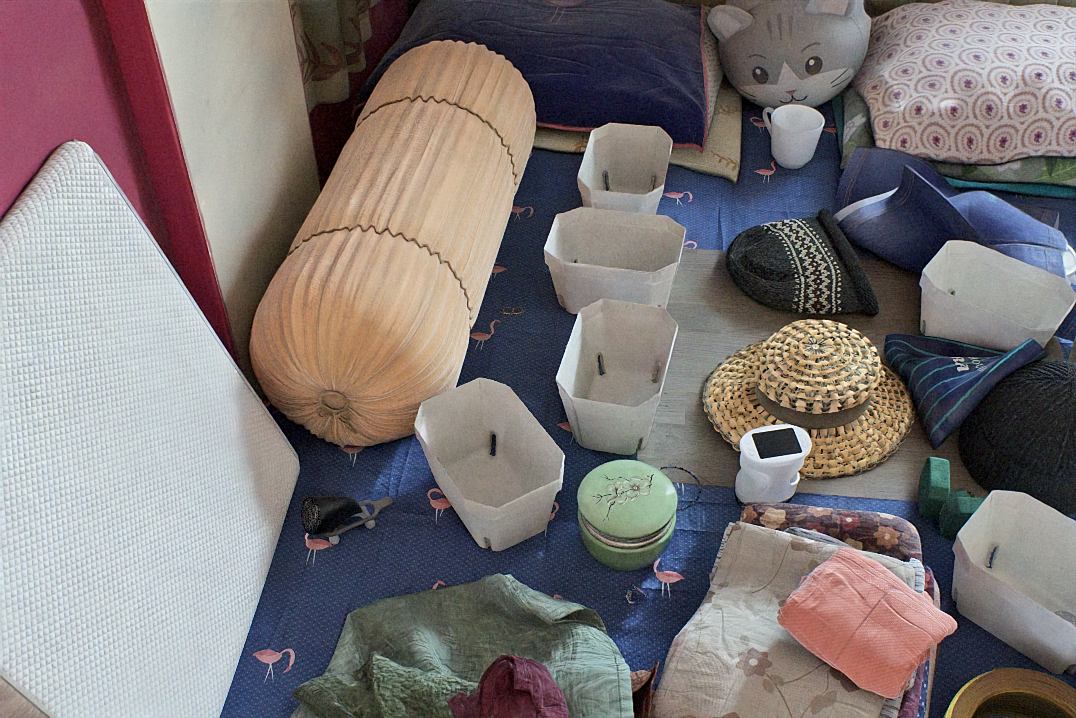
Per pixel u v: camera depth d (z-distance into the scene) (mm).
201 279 1364
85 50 1092
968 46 1768
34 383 940
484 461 1372
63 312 988
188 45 1227
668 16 1914
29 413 929
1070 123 1696
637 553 1214
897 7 1987
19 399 921
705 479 1349
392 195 1405
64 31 1050
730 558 1151
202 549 1125
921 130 1723
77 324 1003
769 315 1562
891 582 1034
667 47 1850
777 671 1019
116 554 1003
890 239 1608
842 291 1547
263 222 1514
